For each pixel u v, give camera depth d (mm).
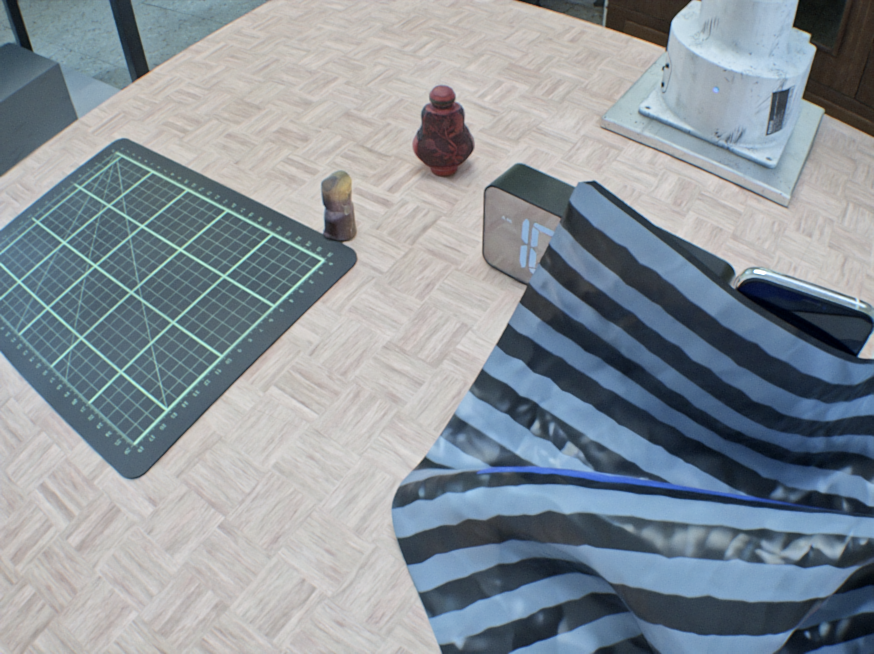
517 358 399
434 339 447
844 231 510
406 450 398
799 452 350
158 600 339
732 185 542
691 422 366
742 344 306
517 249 455
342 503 378
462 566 342
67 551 354
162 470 389
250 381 429
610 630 319
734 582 247
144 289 477
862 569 327
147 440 400
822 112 600
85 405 415
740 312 297
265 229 511
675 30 539
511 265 469
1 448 396
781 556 243
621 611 316
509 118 598
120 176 562
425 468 380
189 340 447
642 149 570
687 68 531
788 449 349
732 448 368
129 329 454
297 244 500
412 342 446
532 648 322
